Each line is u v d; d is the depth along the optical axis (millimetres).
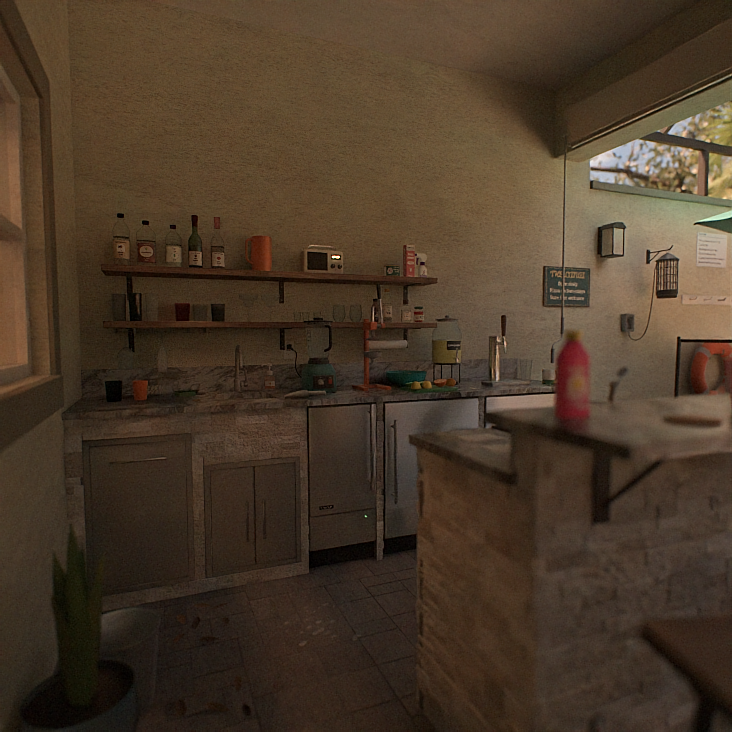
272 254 3131
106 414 2249
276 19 2977
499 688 1287
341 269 3173
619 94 3217
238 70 3000
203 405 2416
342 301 3316
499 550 1270
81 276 2754
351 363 3338
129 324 2645
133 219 2834
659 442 848
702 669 761
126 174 2809
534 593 1156
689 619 894
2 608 1330
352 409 2707
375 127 3338
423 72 3445
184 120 2905
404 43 3229
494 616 1300
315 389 2851
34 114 1923
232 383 3060
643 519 1276
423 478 1636
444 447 1488
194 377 2977
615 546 1240
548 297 3923
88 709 1377
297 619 2241
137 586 2357
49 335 1980
